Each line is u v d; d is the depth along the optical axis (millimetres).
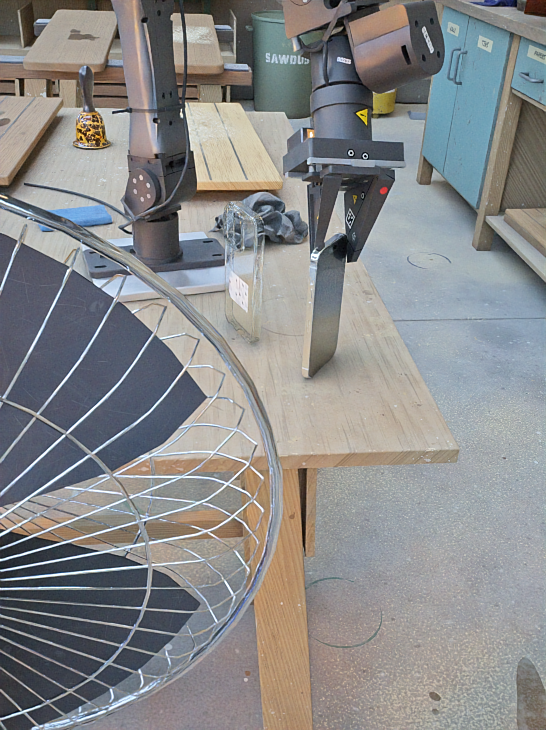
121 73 2338
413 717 1274
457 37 3185
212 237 1121
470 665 1367
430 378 2201
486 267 2915
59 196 1242
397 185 3739
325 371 811
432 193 3656
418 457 704
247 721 1254
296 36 705
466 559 1590
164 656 459
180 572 1523
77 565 481
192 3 4831
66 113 1711
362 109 708
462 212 3441
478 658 1380
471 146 3053
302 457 689
